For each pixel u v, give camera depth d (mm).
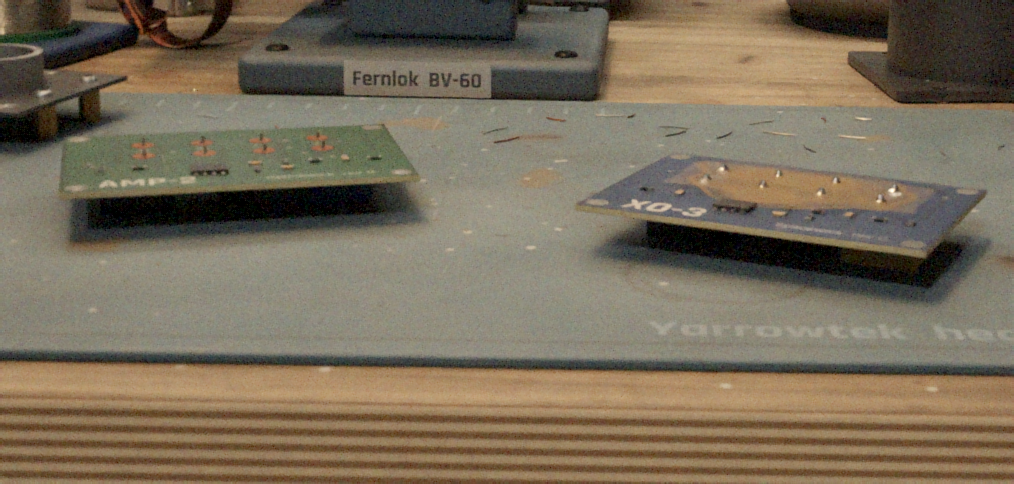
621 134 548
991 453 340
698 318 377
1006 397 344
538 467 339
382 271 403
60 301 376
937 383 351
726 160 464
